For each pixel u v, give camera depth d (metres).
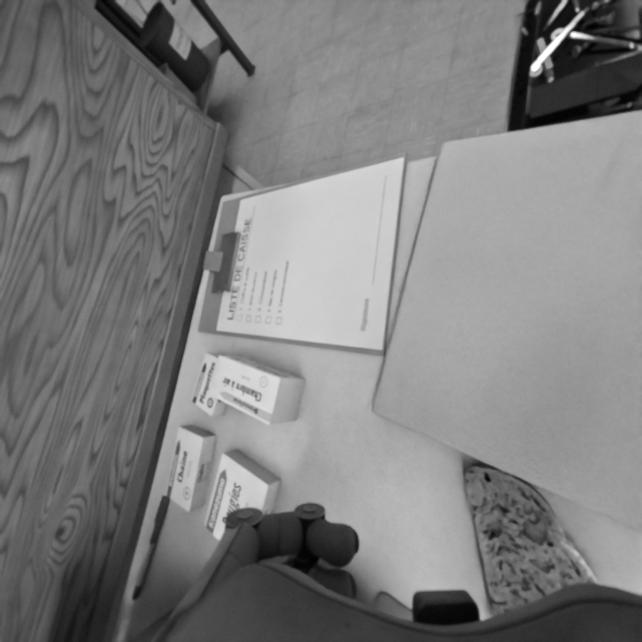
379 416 0.284
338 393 0.313
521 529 0.205
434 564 0.238
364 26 1.413
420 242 0.268
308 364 0.341
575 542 0.198
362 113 1.324
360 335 0.307
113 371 0.459
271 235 0.411
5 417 0.369
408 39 1.258
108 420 0.462
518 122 0.955
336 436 0.305
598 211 0.203
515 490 0.208
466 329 0.234
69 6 0.375
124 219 0.447
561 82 0.783
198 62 1.685
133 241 0.461
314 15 1.635
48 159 0.373
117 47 0.419
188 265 0.538
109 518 0.484
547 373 0.201
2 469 0.373
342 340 0.318
